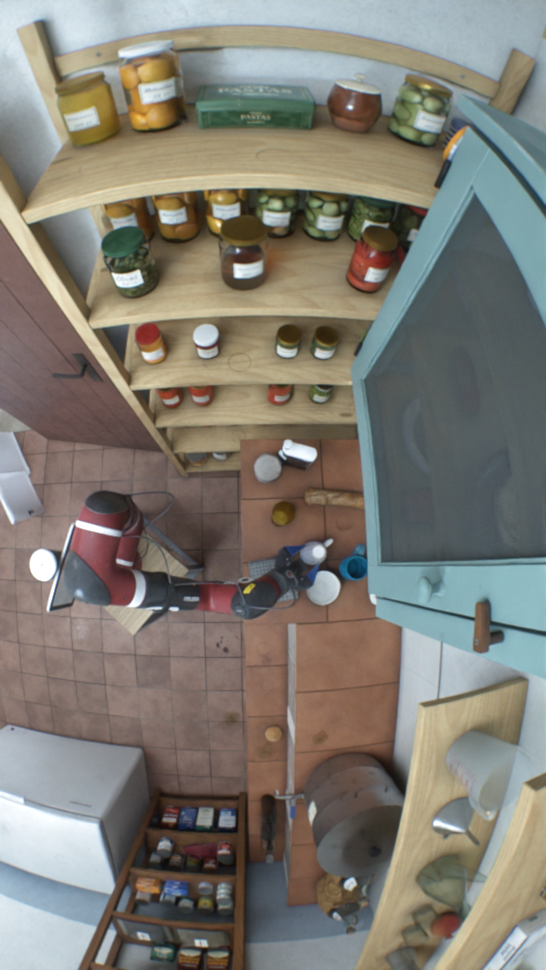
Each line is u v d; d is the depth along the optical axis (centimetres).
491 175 18.6
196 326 101.3
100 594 73.5
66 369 115.7
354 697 119.9
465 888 44.9
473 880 45.3
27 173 50.0
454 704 53.8
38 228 41.5
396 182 35.2
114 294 68.1
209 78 34.5
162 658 199.4
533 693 51.6
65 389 134.0
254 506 130.0
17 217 35.9
